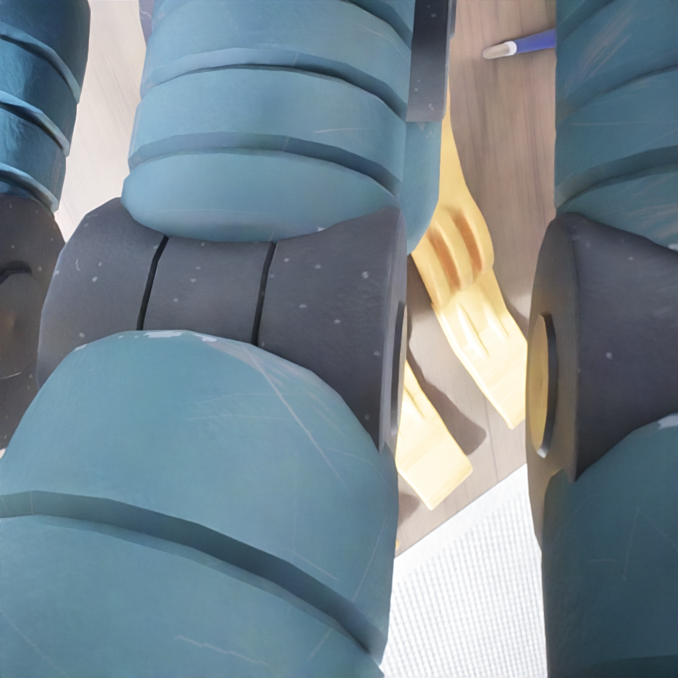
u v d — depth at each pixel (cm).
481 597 24.0
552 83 17.6
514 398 19.4
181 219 5.2
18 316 6.8
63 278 5.3
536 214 18.9
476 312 18.6
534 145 18.0
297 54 5.3
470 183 17.5
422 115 7.4
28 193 7.0
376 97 5.5
